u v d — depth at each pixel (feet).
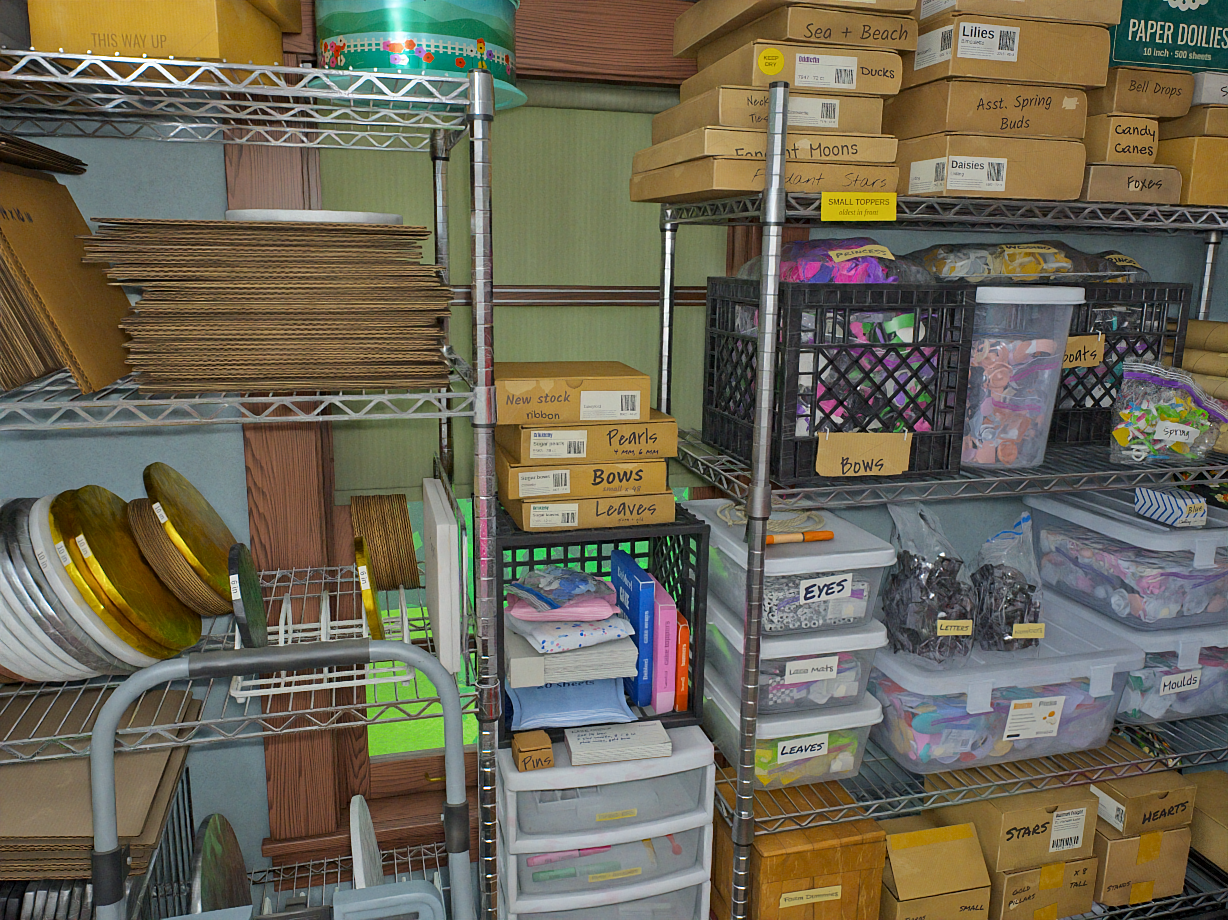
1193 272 6.561
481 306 3.507
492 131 5.289
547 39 5.056
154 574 4.150
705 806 4.727
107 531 3.950
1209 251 6.395
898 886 5.014
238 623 3.690
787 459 4.253
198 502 4.771
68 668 3.592
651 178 4.740
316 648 3.563
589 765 4.486
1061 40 4.185
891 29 4.074
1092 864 5.292
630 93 5.323
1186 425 4.888
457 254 5.367
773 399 4.207
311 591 5.330
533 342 5.579
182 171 4.783
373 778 5.979
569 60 5.108
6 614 3.412
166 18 3.070
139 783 4.000
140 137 4.602
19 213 3.391
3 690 4.568
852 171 4.170
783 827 4.886
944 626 4.802
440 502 4.129
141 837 3.717
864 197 4.078
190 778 5.424
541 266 5.504
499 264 5.443
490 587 3.741
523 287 5.327
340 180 5.116
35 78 2.982
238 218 3.445
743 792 4.568
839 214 4.063
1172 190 4.500
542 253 5.491
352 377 3.519
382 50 3.429
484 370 3.556
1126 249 6.376
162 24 3.073
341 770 5.862
